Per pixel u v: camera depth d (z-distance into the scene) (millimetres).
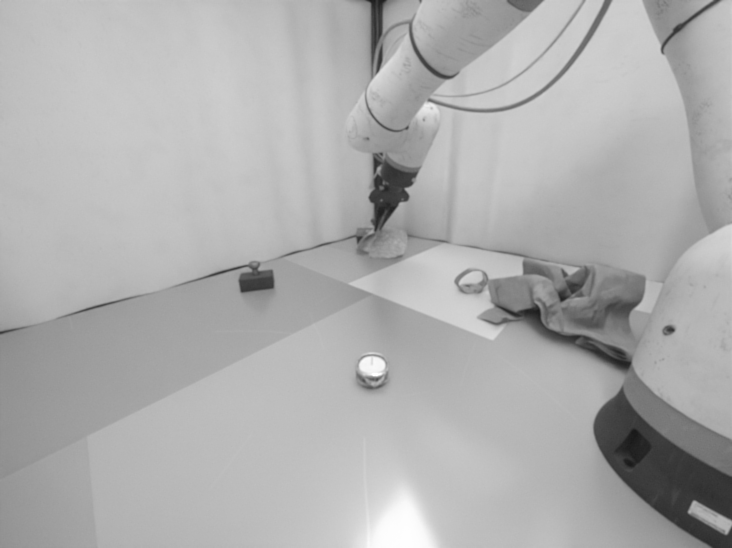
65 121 534
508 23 327
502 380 388
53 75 511
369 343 476
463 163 924
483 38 345
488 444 301
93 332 532
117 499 261
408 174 710
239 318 567
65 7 501
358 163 1117
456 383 385
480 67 817
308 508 250
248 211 831
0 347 494
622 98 640
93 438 321
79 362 450
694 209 608
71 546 229
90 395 383
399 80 444
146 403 367
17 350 484
